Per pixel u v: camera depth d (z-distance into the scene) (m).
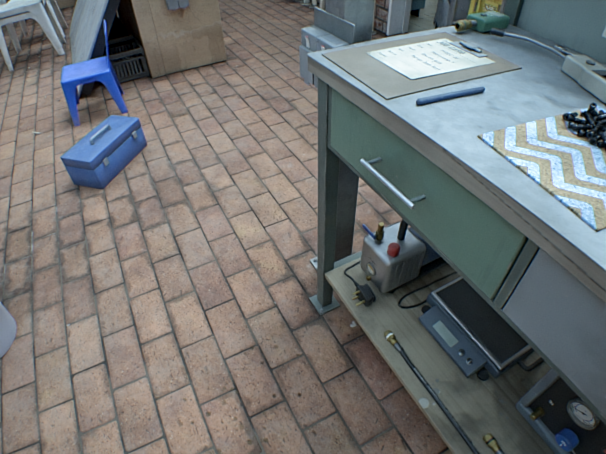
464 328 0.988
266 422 1.075
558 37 0.828
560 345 0.460
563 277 0.426
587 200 0.426
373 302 1.120
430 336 1.035
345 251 1.366
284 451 1.017
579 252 0.381
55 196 1.835
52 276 1.471
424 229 0.646
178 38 2.698
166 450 1.021
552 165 0.475
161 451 1.019
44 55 3.356
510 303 0.520
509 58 0.743
